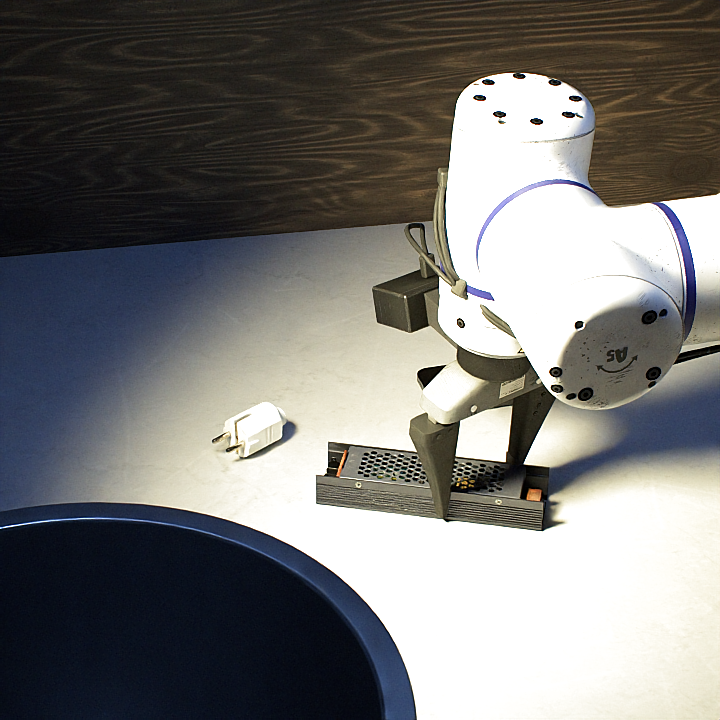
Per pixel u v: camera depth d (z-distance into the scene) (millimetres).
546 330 1089
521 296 1123
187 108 1737
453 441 1346
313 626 830
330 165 1801
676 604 1323
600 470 1471
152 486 1451
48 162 1741
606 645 1283
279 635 855
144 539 868
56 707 918
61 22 1666
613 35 1780
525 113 1190
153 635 896
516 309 1129
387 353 1630
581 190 1177
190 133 1753
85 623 894
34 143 1728
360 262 1780
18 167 1738
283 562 836
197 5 1682
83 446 1500
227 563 857
